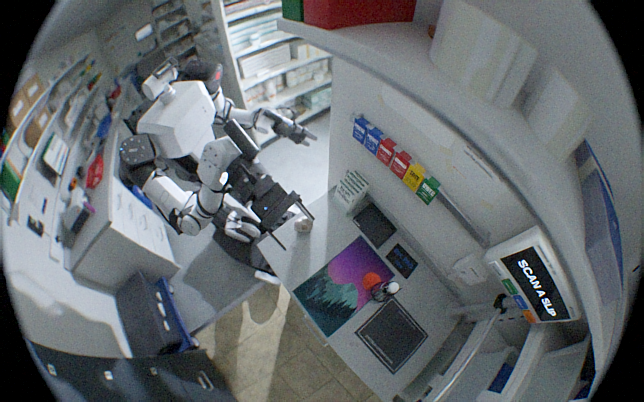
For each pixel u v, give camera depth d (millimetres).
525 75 96
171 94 464
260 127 859
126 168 387
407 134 466
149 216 1325
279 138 2172
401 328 567
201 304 1357
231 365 1144
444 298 606
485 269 432
